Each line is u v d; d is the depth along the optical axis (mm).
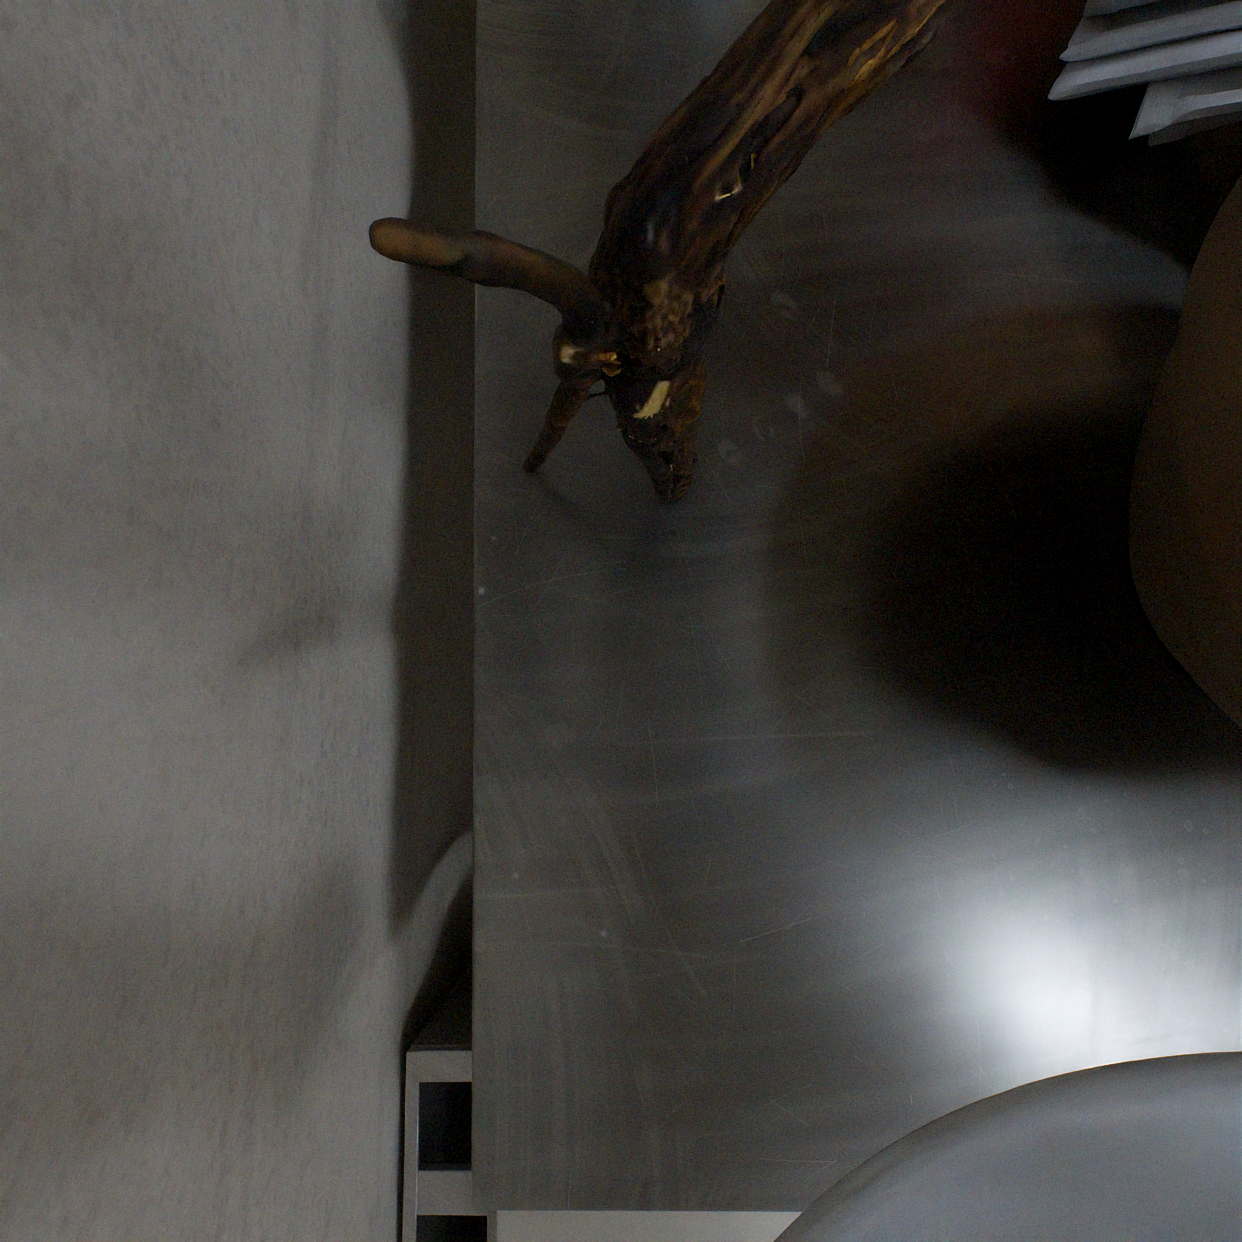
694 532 241
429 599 426
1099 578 228
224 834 212
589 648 235
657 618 236
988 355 246
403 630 377
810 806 220
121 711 173
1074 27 272
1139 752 216
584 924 218
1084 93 239
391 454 372
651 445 174
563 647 236
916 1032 205
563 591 240
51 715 153
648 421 156
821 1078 204
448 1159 377
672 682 231
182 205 206
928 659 226
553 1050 211
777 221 264
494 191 276
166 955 184
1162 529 161
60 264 161
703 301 118
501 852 224
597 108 280
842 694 226
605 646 235
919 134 267
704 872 218
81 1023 157
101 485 170
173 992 186
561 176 275
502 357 260
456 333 522
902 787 219
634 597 238
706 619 234
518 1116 208
